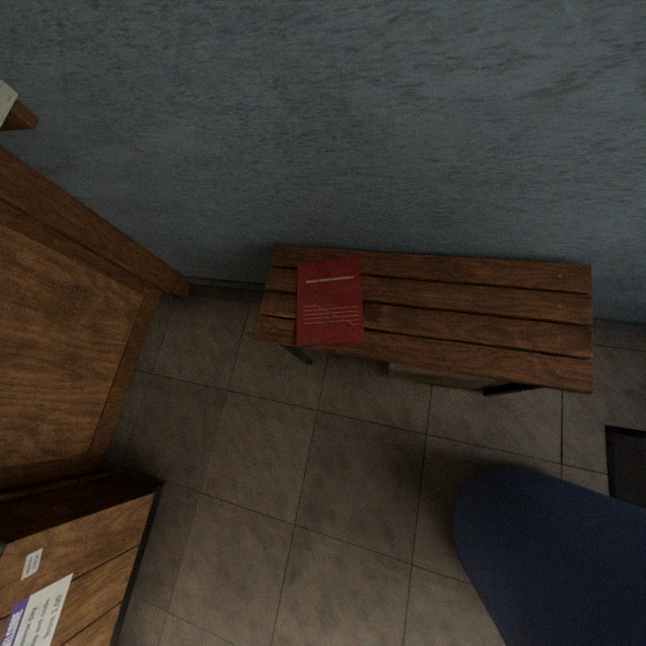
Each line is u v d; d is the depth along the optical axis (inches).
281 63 17.02
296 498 44.16
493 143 19.04
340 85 17.53
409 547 39.29
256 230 35.56
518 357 26.60
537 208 23.46
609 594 15.08
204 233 39.02
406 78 16.45
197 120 22.00
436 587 37.52
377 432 44.09
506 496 29.78
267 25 15.39
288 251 35.38
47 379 38.28
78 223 37.64
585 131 17.20
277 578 41.86
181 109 21.37
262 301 34.32
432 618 36.77
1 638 28.20
